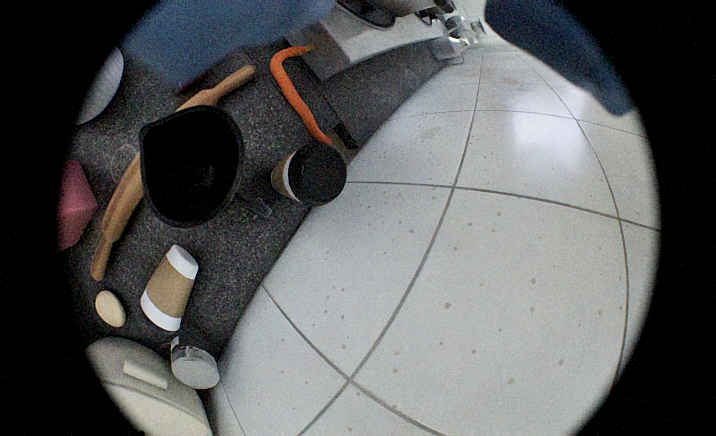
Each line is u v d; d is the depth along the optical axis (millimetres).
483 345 85
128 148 77
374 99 347
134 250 105
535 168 127
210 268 196
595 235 57
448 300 120
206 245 190
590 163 75
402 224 186
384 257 174
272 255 263
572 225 79
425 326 117
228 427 97
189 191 157
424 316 122
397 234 182
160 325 95
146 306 89
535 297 79
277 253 269
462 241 141
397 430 69
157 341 115
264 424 98
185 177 149
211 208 85
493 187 150
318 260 219
